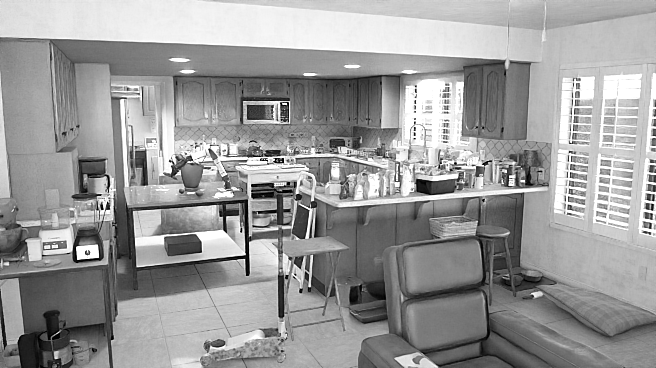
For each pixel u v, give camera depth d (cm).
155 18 354.1
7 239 301.6
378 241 465.6
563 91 470.3
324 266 450.8
